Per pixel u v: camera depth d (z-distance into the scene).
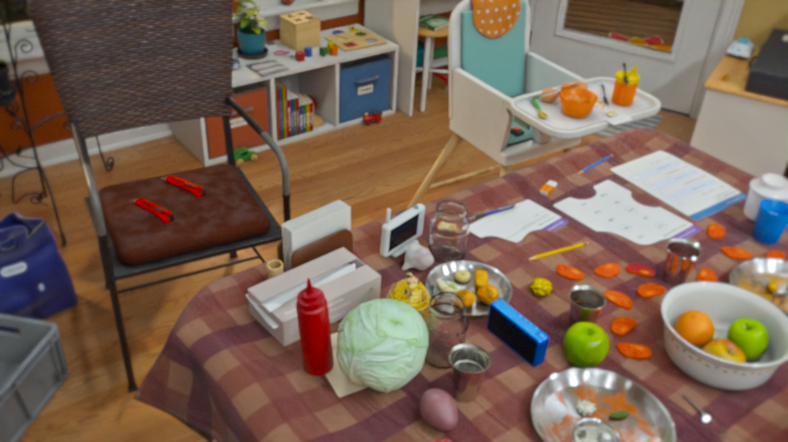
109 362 2.447
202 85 2.489
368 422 1.315
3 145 3.296
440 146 3.752
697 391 1.404
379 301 1.352
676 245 1.674
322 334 1.340
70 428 2.224
